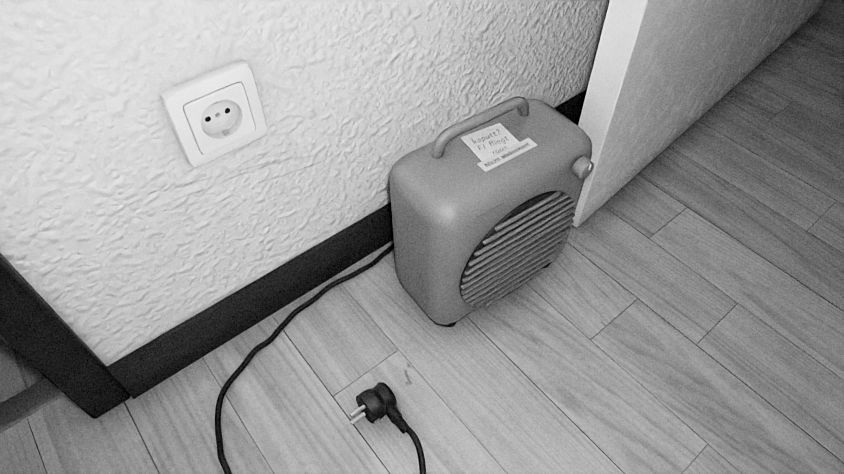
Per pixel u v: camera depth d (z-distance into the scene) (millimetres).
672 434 613
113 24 402
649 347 683
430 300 648
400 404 638
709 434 613
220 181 552
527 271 699
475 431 617
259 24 477
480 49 687
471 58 686
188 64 458
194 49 453
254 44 486
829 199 843
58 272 495
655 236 797
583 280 748
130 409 634
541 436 613
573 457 598
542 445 607
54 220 463
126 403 638
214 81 471
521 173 565
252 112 515
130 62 426
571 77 869
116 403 630
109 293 546
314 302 727
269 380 657
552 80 838
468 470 590
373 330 700
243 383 654
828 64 1078
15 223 443
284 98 541
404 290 739
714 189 857
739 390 646
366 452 603
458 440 611
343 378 658
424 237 571
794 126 955
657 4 559
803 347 681
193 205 548
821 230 803
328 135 609
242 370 661
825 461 592
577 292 736
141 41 422
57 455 600
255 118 521
